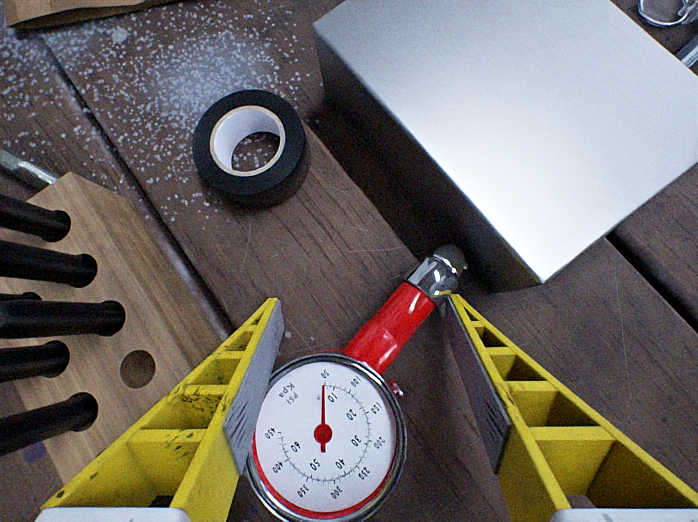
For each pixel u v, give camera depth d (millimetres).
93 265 133
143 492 88
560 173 117
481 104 124
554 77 124
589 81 123
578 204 115
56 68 192
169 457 84
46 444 120
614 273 153
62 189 139
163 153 179
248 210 170
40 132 186
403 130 125
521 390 91
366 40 132
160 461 85
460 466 143
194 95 184
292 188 164
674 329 148
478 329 119
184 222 171
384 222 165
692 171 160
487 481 141
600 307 151
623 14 127
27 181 168
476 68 127
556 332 150
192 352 130
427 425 147
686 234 155
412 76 128
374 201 167
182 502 67
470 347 110
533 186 117
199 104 183
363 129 162
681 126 118
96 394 123
